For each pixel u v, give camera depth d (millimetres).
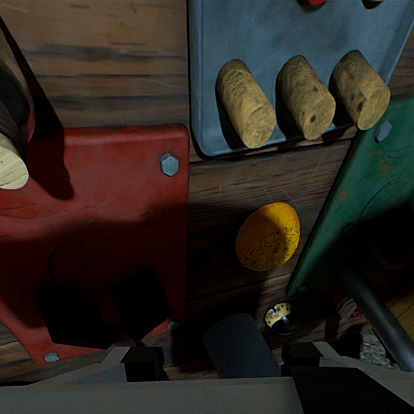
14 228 244
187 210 289
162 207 276
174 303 391
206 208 312
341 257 470
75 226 259
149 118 233
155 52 208
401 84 301
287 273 473
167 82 222
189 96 233
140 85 217
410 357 435
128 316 329
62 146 214
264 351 449
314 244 414
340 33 242
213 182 293
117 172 239
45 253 269
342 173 342
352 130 315
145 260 316
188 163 256
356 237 399
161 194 266
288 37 229
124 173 241
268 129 224
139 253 306
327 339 804
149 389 60
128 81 213
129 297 330
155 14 197
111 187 246
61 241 265
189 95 232
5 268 267
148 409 54
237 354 439
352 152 325
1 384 413
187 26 206
